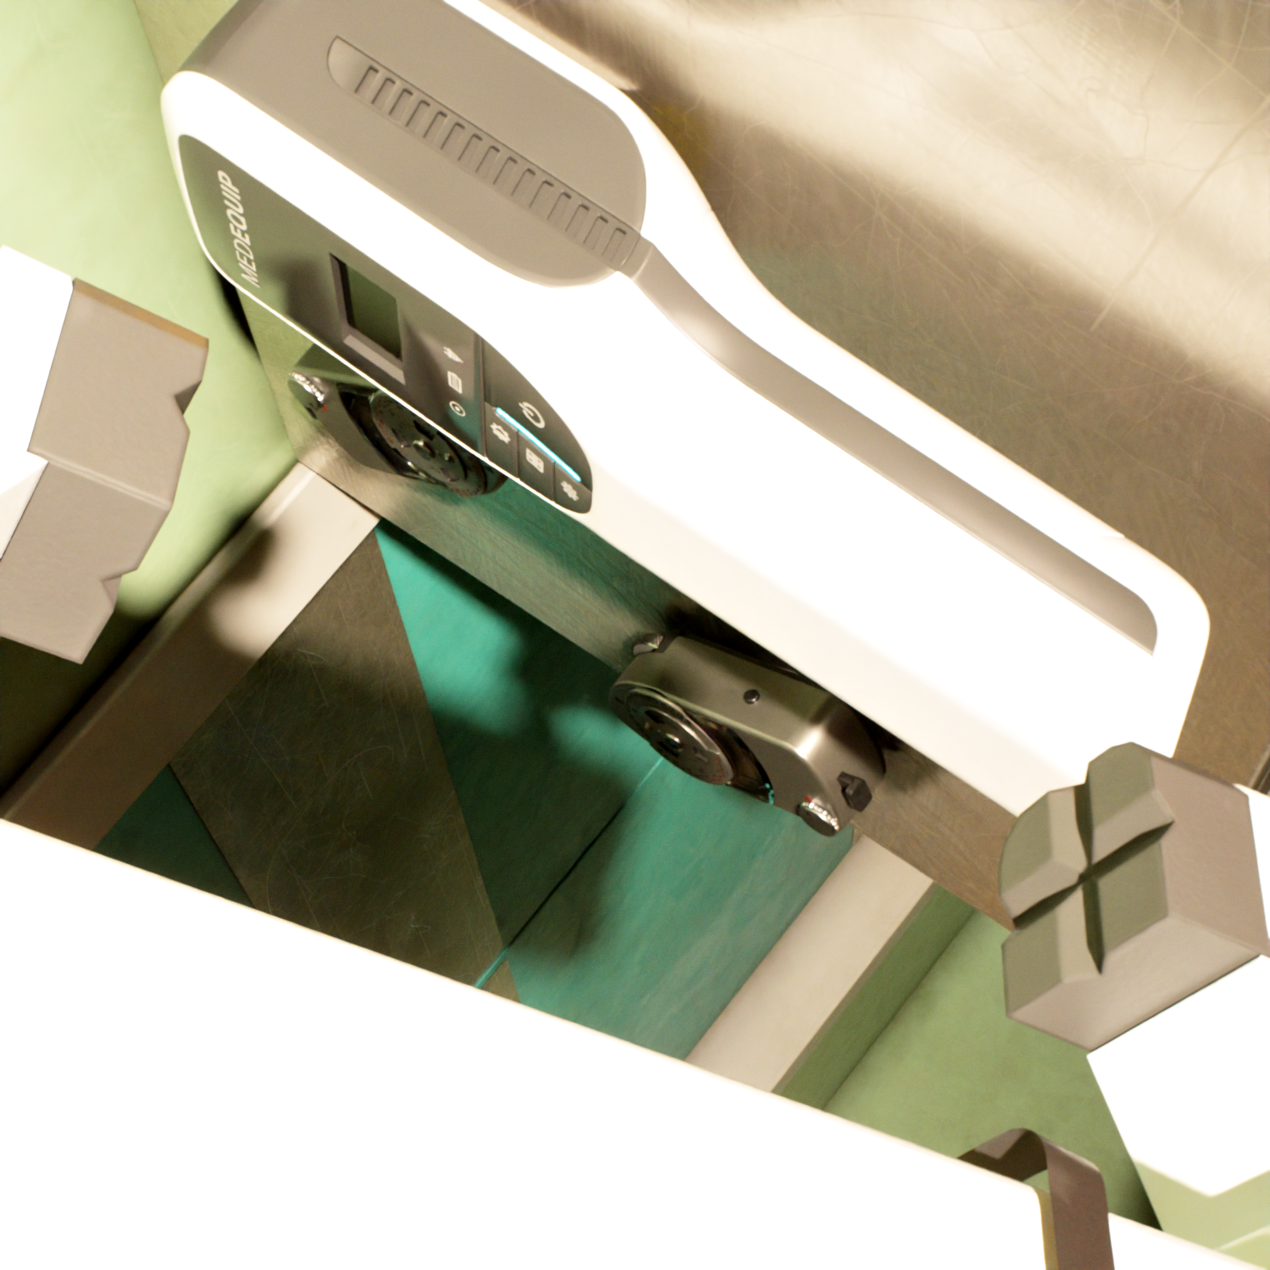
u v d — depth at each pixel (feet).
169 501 0.422
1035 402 1.240
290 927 0.354
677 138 1.278
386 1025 0.348
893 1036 8.543
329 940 0.356
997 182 1.109
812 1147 0.375
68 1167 0.311
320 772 3.431
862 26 1.085
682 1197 0.355
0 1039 0.316
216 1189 0.320
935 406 1.316
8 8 1.571
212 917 0.345
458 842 4.131
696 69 1.210
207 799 3.165
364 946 4.050
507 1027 0.360
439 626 3.481
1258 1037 0.500
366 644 3.292
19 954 0.324
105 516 0.425
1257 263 1.025
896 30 1.070
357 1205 0.329
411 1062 0.345
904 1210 0.375
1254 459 1.144
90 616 0.452
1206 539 1.231
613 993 5.803
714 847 5.760
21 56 1.610
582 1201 0.346
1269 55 0.919
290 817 3.439
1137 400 1.173
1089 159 1.047
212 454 2.141
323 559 2.392
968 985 8.566
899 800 1.844
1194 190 1.015
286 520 2.275
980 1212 0.384
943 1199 0.382
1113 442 1.219
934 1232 0.375
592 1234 0.344
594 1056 0.365
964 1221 0.381
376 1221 0.329
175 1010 0.331
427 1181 0.336
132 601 2.181
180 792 3.092
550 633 3.892
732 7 1.144
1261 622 1.259
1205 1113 0.515
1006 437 1.289
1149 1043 0.527
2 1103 0.312
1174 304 1.089
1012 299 1.178
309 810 3.482
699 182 1.299
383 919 4.047
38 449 0.413
